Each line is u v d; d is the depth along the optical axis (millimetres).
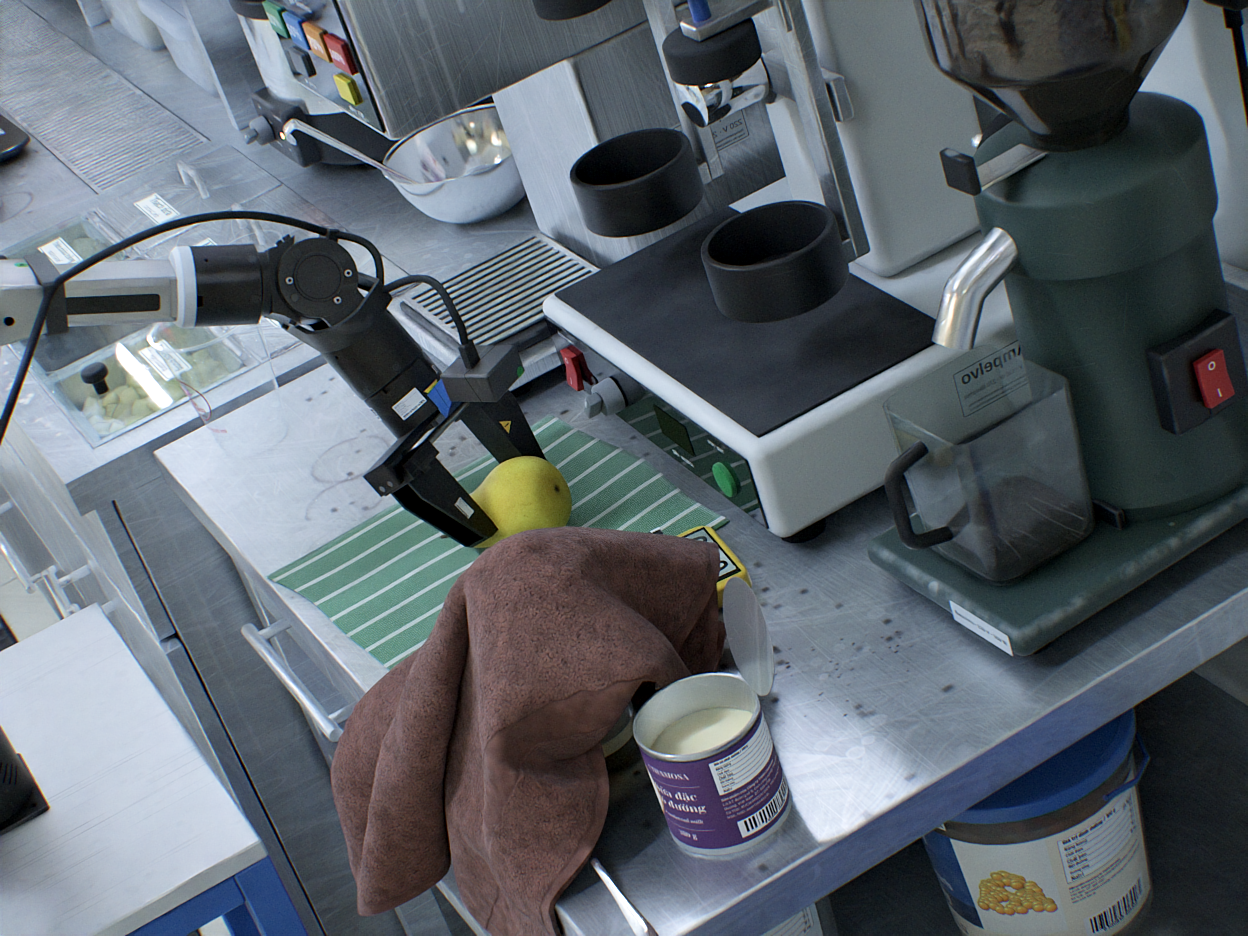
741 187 2003
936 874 1732
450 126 2365
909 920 1797
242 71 2669
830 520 1704
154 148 2730
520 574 1466
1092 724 1486
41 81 3048
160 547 2158
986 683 1503
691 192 1811
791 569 1667
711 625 1583
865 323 1721
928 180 1746
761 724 1423
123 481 2119
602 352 1823
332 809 2340
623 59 1911
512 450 1803
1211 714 1891
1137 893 1707
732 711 1466
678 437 1745
